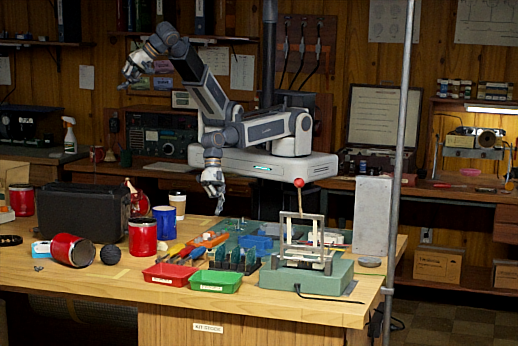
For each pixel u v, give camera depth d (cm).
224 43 518.4
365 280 241.6
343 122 515.6
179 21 523.0
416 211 519.8
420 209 518.8
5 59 560.1
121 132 531.2
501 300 521.1
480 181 463.0
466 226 515.0
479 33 480.2
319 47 501.0
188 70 305.6
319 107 499.6
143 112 511.9
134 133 518.8
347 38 500.1
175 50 294.8
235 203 541.1
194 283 225.4
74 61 548.2
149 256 256.3
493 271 469.8
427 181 460.8
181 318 229.5
